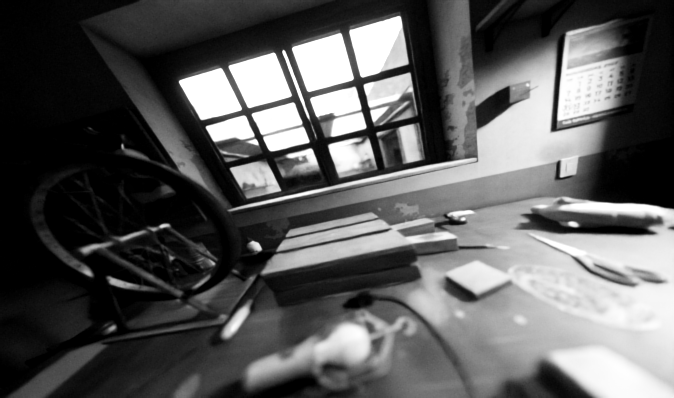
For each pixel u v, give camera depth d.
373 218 0.530
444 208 0.660
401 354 0.226
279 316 0.339
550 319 0.227
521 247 0.383
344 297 0.351
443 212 0.666
